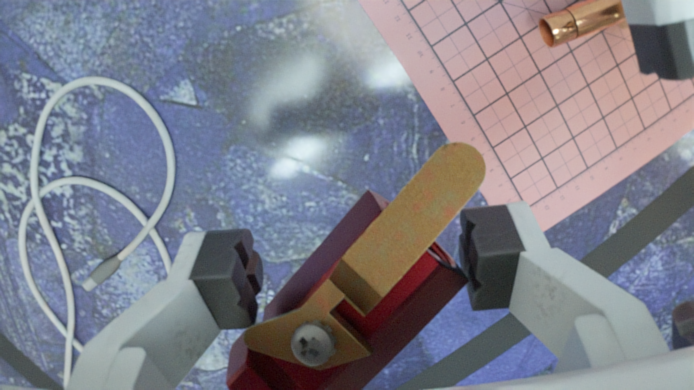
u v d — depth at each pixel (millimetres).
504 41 249
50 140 273
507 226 85
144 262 302
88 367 66
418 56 253
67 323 322
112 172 280
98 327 322
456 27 247
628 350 57
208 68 258
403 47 251
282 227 291
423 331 318
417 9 244
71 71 258
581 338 60
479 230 85
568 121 264
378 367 92
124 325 74
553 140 268
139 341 74
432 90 259
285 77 260
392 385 335
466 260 95
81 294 313
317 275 88
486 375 332
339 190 283
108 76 259
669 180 278
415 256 70
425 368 329
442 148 70
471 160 69
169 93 263
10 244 300
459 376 332
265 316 98
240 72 259
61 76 259
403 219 71
